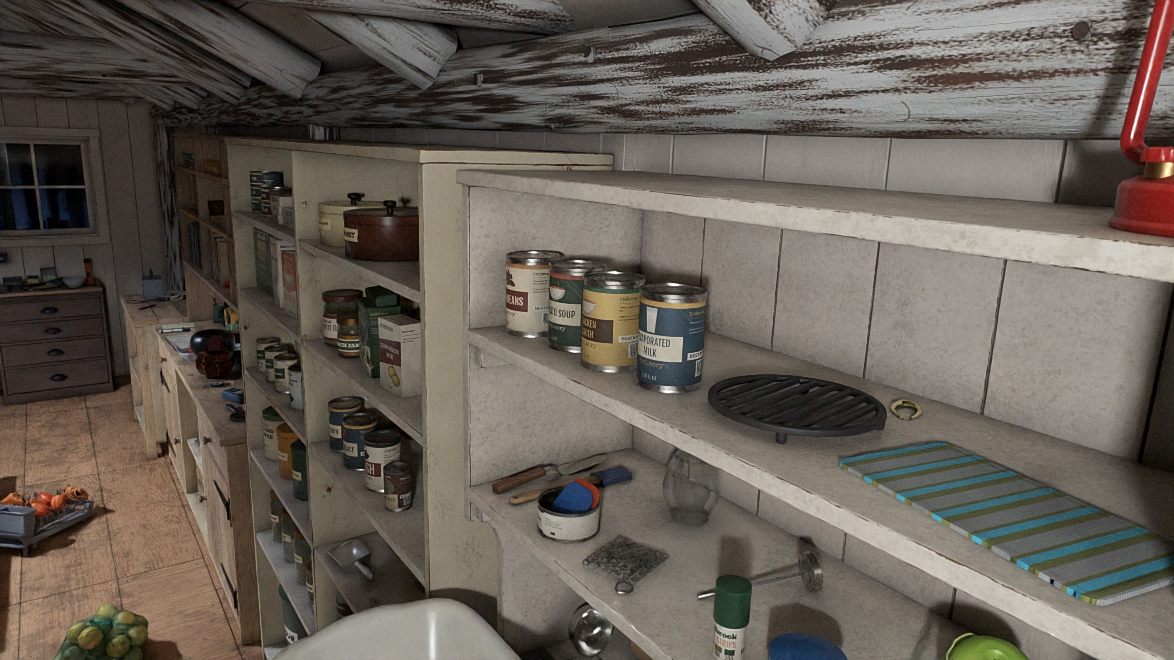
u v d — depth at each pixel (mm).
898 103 770
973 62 687
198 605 3046
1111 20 593
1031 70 650
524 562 1285
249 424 2534
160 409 4355
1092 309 736
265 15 2187
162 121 5251
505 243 1144
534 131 1422
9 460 4304
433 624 1200
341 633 1130
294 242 1817
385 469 1568
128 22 2887
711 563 994
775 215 628
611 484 1215
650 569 975
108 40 3210
